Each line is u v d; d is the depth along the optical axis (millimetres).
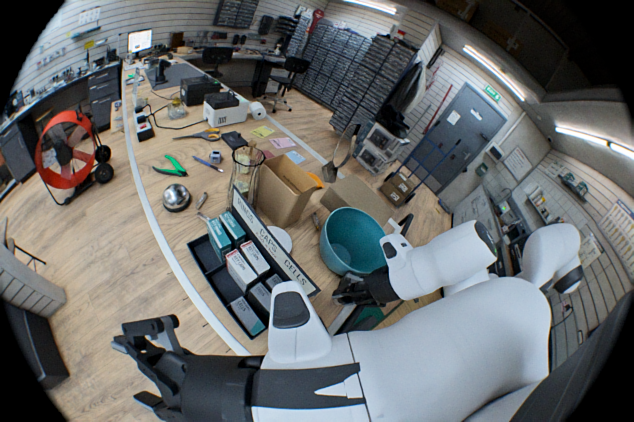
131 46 789
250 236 373
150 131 481
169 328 86
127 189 1052
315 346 76
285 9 2035
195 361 75
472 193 2595
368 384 51
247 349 294
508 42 783
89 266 590
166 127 559
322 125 3010
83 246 615
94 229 733
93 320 429
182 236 380
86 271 557
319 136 2696
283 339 85
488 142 2115
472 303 69
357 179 661
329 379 57
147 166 436
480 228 202
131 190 1068
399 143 2086
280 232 475
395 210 2262
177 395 60
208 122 659
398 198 2239
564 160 915
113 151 1137
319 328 89
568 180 755
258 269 327
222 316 317
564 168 901
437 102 2405
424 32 1383
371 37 2322
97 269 625
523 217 1528
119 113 808
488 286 76
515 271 873
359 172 2472
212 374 65
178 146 536
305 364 67
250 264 339
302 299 112
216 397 51
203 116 667
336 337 90
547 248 165
